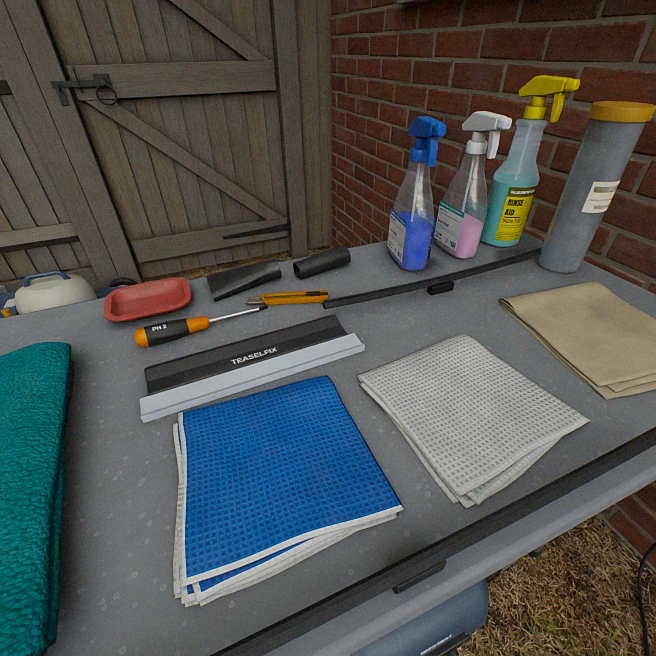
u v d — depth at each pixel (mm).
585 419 421
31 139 1615
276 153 1987
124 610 288
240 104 1791
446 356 505
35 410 396
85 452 402
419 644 714
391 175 1616
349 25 1627
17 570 275
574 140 871
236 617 284
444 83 1199
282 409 432
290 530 323
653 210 760
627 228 812
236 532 323
